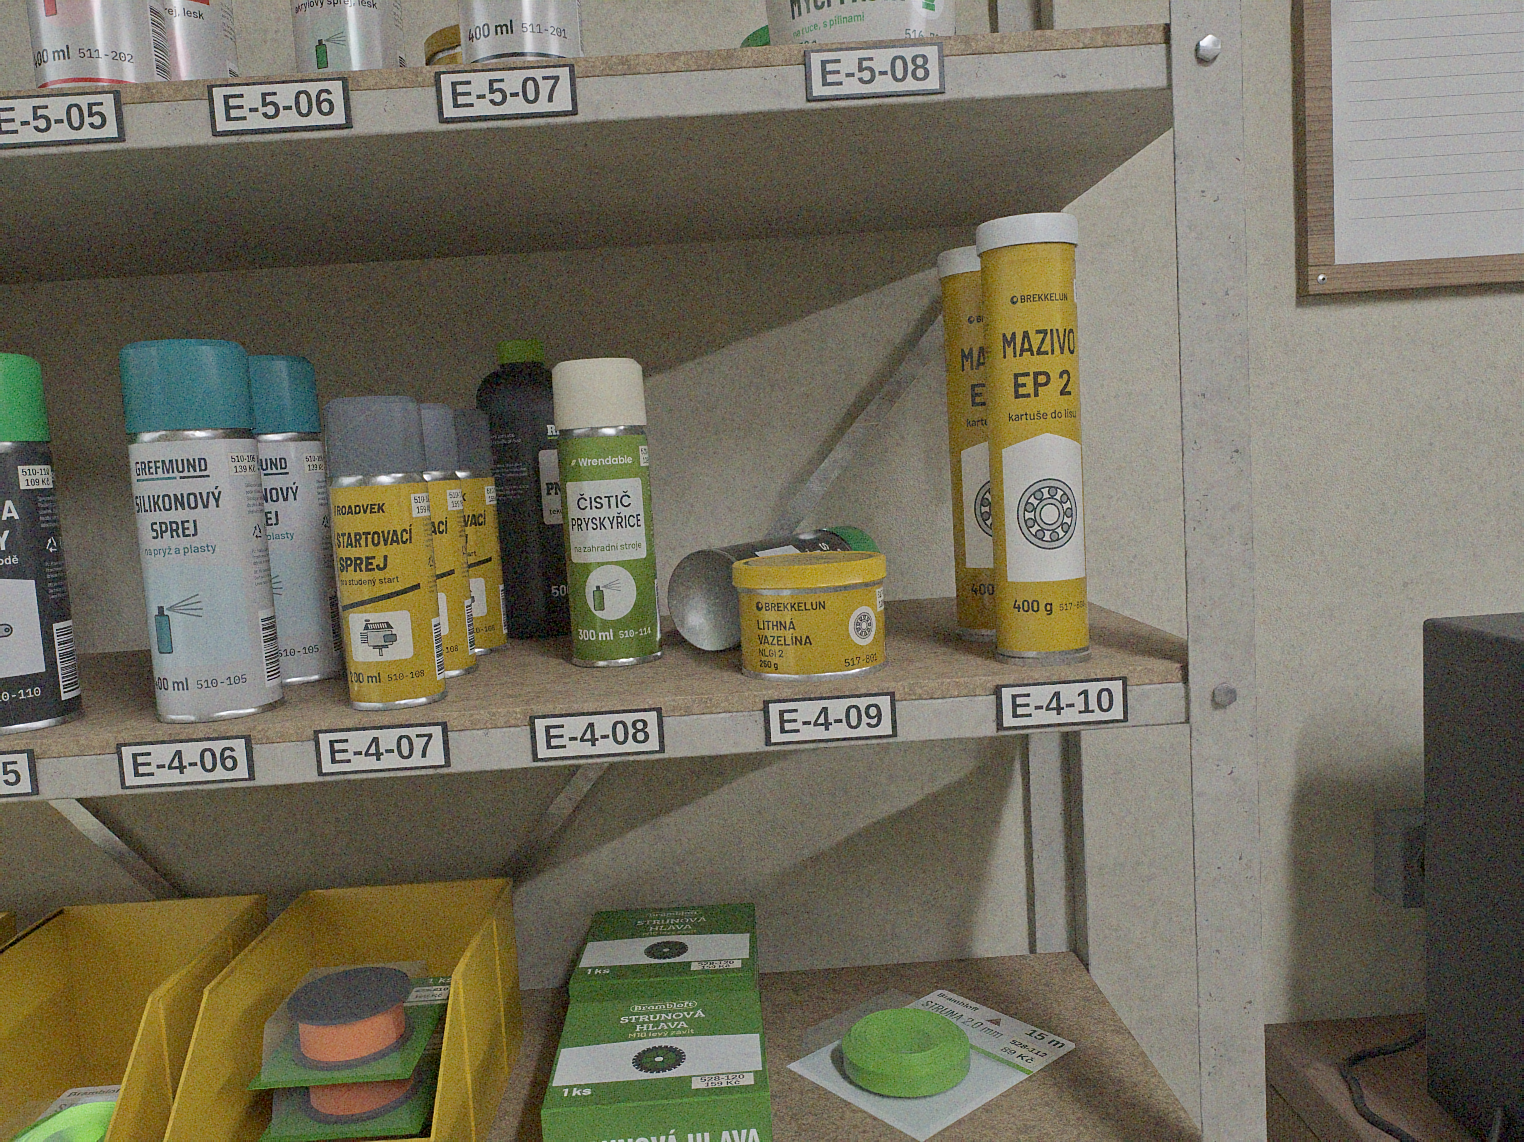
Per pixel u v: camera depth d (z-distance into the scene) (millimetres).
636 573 699
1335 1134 853
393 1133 682
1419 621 955
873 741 600
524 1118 759
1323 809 968
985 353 624
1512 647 713
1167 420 935
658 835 958
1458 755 774
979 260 676
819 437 931
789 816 959
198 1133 670
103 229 728
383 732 592
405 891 851
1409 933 980
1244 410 584
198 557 601
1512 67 906
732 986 783
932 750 956
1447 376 937
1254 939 609
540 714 596
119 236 750
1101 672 601
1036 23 891
